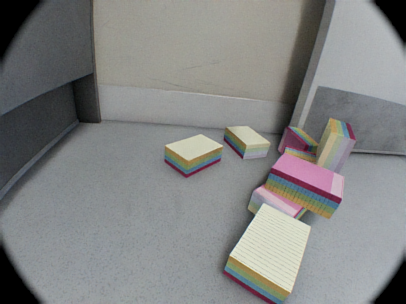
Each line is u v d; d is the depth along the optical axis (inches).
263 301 8.49
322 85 19.43
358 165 22.18
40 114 15.24
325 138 14.41
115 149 18.32
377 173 21.06
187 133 23.53
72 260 8.85
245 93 24.50
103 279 8.39
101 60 20.81
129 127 22.89
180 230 11.53
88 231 10.47
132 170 15.90
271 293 8.00
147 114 24.12
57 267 8.36
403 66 19.26
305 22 20.78
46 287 7.37
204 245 10.86
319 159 13.86
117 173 15.31
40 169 14.23
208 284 8.98
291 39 21.67
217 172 17.24
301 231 10.29
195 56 21.74
